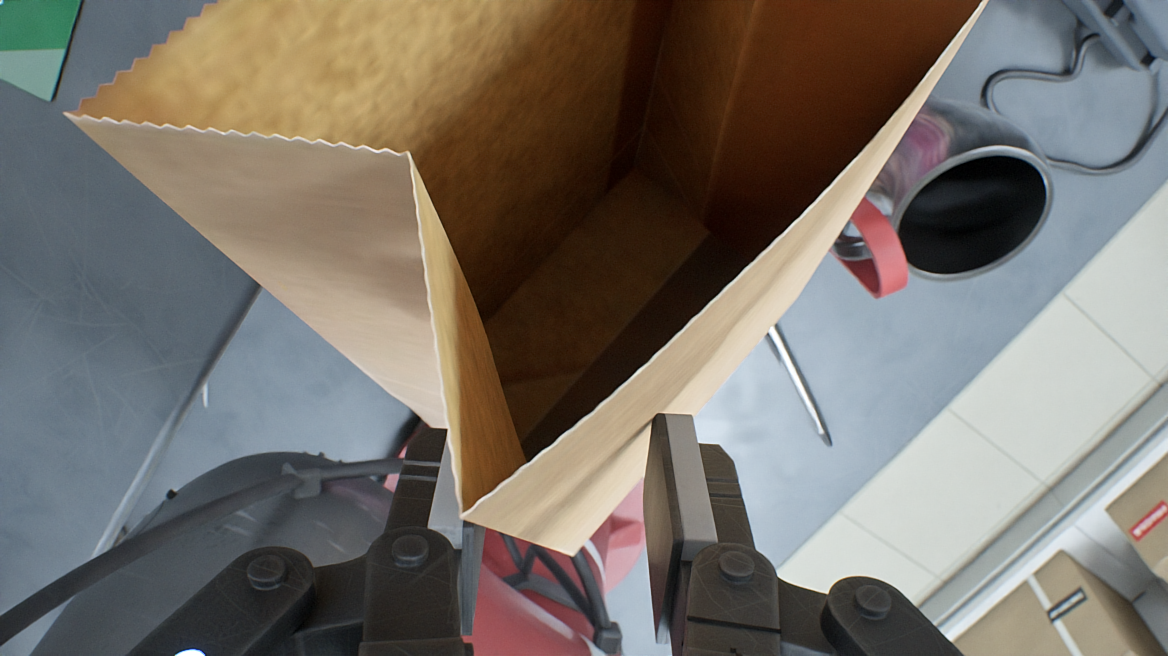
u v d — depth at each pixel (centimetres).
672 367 11.9
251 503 29.3
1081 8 53.4
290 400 68.2
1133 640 149.1
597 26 21.1
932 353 67.2
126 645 27.3
